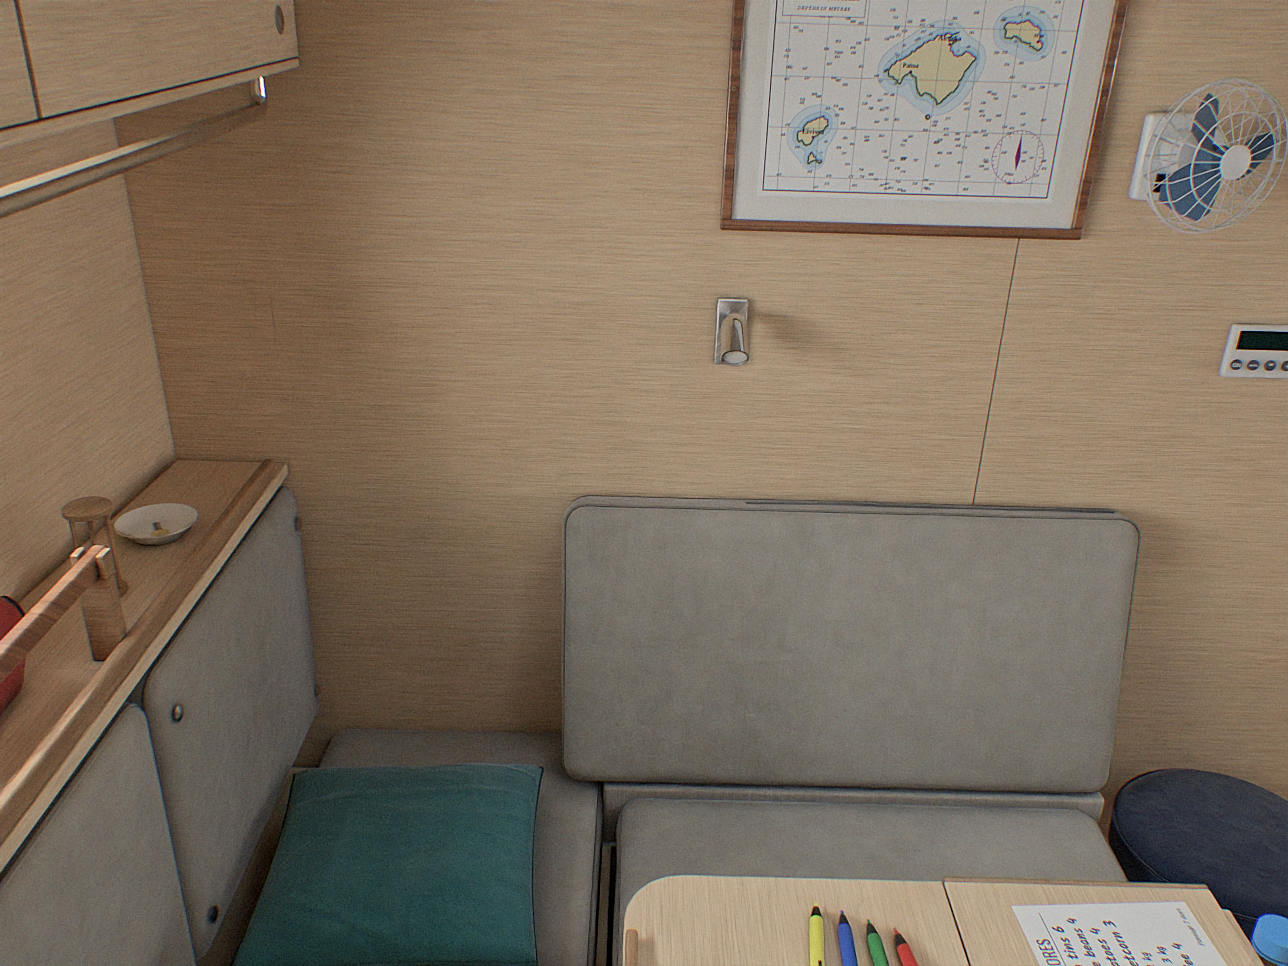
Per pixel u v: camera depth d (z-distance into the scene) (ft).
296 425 5.829
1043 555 5.786
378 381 5.727
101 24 3.222
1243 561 6.185
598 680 5.916
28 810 3.472
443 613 6.315
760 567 5.777
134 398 5.450
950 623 5.857
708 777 6.063
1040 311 5.581
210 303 5.554
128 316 5.369
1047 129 5.185
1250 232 5.420
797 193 5.303
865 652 5.887
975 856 5.745
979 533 5.763
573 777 6.078
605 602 5.822
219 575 4.981
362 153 5.250
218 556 4.971
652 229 5.402
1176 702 6.583
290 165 5.273
